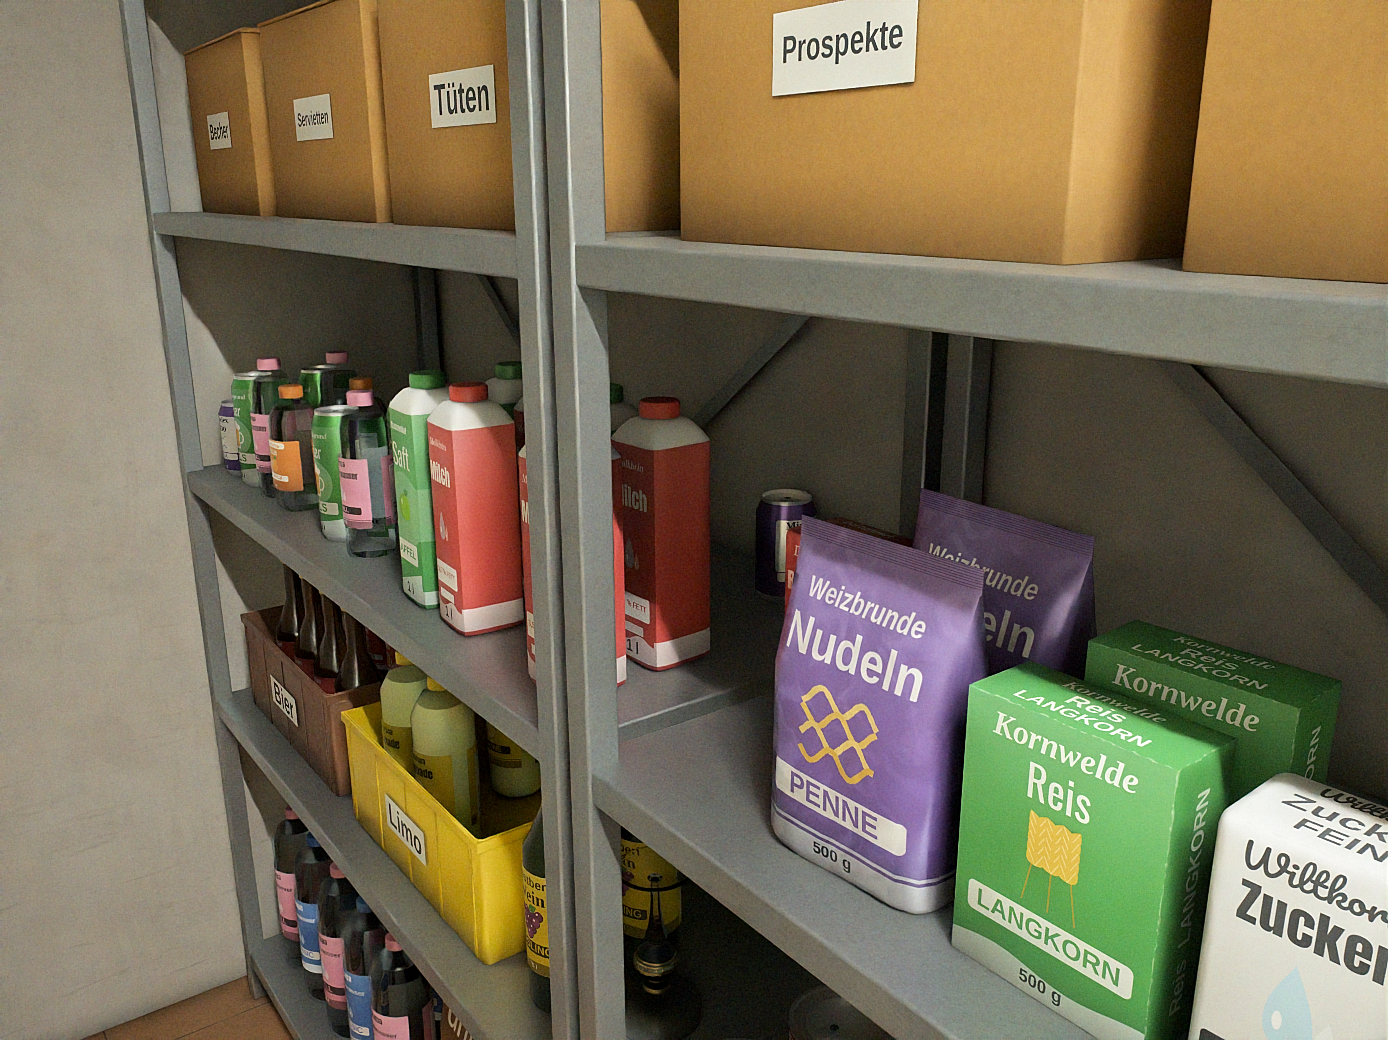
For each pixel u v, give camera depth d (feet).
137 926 6.696
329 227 3.773
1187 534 3.127
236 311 6.258
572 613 2.857
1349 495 2.767
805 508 4.001
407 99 3.536
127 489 6.132
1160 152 1.834
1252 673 2.139
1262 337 1.369
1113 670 2.267
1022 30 1.757
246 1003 6.931
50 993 6.486
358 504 4.525
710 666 3.570
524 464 3.243
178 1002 6.943
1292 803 1.724
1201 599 3.126
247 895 6.778
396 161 3.669
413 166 3.584
